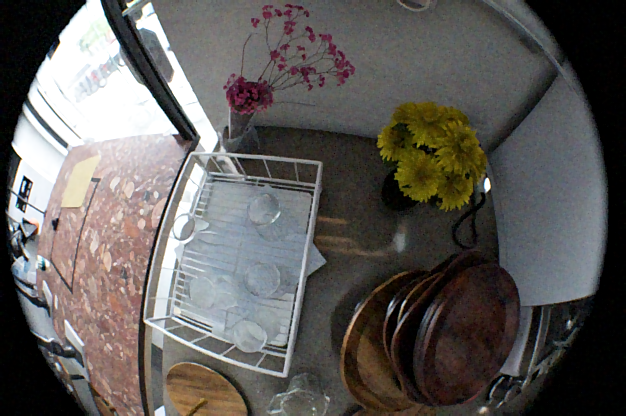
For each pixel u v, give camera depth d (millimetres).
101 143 611
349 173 466
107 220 457
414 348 185
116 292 374
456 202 229
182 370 294
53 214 484
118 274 394
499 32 124
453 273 225
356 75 337
